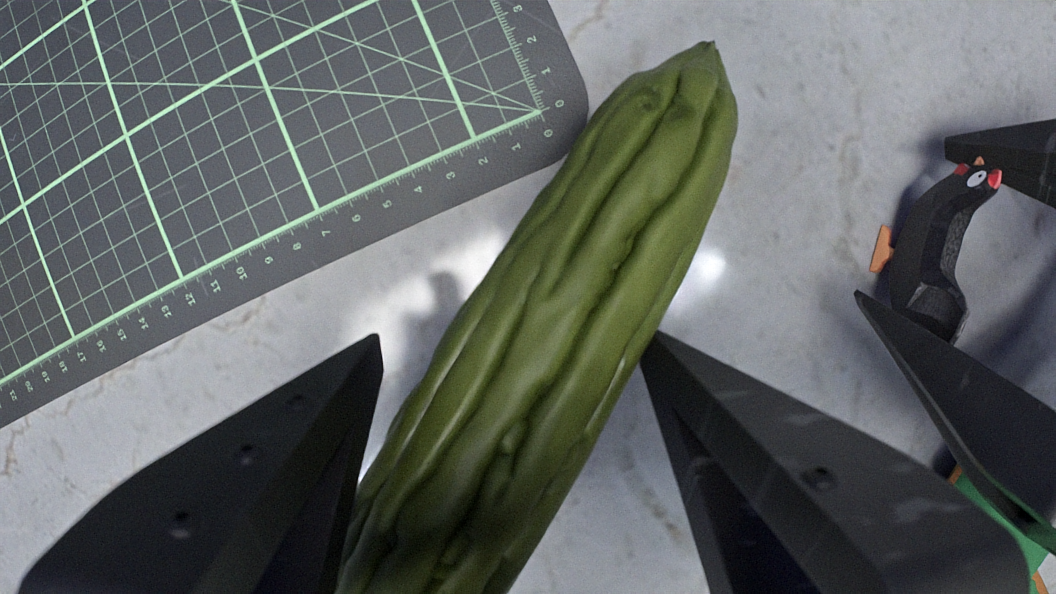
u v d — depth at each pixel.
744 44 0.170
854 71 0.170
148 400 0.186
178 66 0.169
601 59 0.171
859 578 0.056
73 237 0.176
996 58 0.169
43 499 0.192
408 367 0.183
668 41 0.170
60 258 0.177
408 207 0.174
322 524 0.093
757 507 0.079
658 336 0.117
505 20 0.167
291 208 0.175
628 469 0.187
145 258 0.177
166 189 0.174
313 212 0.175
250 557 0.064
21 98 0.169
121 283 0.178
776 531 0.074
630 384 0.184
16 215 0.175
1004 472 0.103
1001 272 0.178
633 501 0.189
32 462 0.190
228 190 0.174
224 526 0.061
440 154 0.172
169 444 0.188
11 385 0.183
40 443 0.189
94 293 0.178
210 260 0.177
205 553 0.056
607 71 0.171
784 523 0.072
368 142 0.172
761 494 0.078
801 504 0.068
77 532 0.055
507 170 0.173
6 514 0.193
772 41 0.170
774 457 0.075
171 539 0.057
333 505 0.095
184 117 0.171
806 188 0.175
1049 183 0.134
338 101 0.170
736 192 0.176
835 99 0.172
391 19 0.167
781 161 0.175
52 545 0.053
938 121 0.172
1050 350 0.182
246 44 0.168
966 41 0.168
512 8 0.167
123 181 0.173
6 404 0.184
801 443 0.078
